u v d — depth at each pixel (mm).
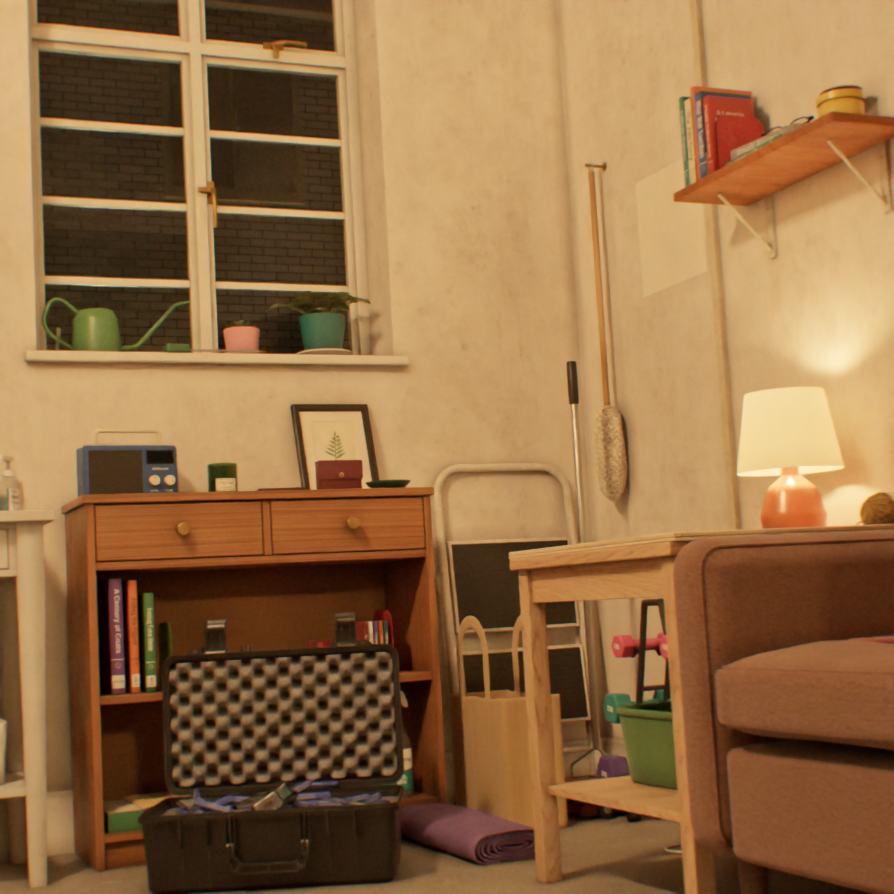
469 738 3486
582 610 3893
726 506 3415
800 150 2918
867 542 2273
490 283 3977
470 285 3953
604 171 3926
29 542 3020
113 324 3587
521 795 3306
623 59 3828
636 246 3777
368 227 4008
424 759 3494
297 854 2793
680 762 2272
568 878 2739
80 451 3392
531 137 4079
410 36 3971
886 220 2893
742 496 3355
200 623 3539
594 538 3999
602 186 3937
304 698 3125
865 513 2538
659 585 2343
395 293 3865
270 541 3327
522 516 3931
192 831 2796
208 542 3270
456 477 3870
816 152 2938
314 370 3753
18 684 3296
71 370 3516
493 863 2929
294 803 2867
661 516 3679
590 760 3844
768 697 1962
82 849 3266
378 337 3945
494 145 4031
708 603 2148
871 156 2932
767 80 3250
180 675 3138
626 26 3812
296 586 3642
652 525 3719
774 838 2004
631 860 2887
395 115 3926
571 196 4100
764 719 1971
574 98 4077
